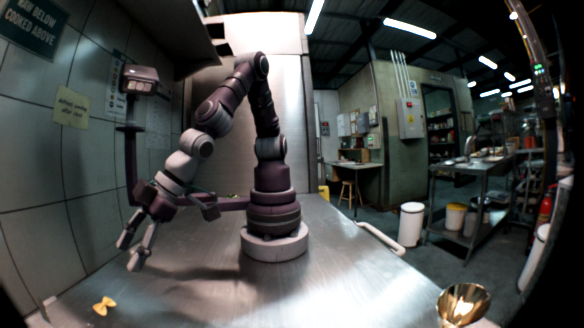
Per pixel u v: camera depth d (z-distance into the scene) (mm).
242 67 317
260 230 377
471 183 2438
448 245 1063
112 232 366
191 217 623
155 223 194
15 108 107
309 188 1020
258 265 336
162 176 212
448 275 698
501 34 1583
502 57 2372
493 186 1760
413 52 3970
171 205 208
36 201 144
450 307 59
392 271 240
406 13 2523
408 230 1370
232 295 236
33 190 143
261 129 410
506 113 800
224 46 830
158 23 533
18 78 104
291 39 1075
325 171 3888
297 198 883
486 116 3657
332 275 277
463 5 1622
